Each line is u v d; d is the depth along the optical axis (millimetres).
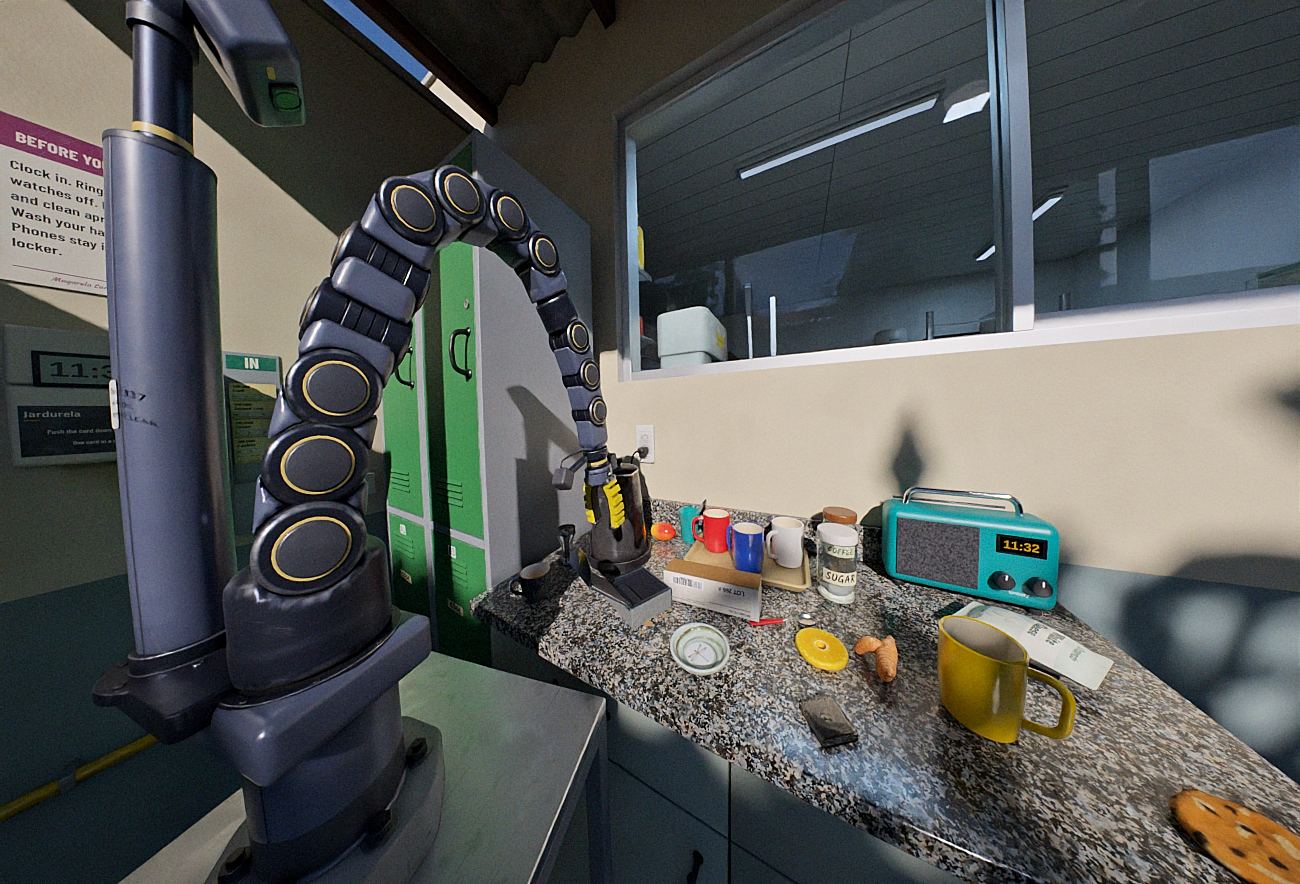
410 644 258
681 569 589
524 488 757
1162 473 476
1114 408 502
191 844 241
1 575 475
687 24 882
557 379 866
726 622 518
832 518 653
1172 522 471
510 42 1145
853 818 268
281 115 271
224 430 234
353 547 225
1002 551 497
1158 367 474
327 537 211
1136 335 508
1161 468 476
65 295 532
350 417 231
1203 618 455
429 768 272
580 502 954
